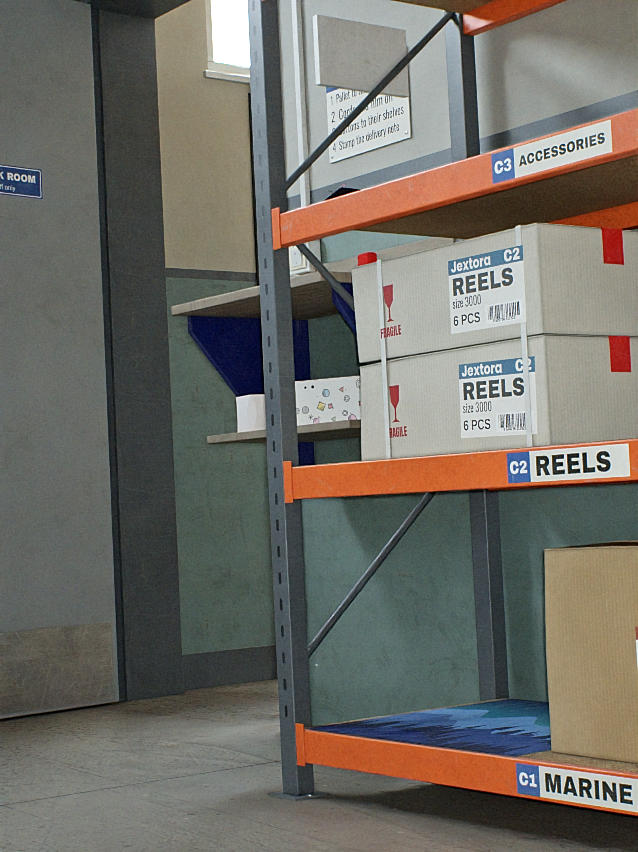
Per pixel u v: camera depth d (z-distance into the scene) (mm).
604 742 2544
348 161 3884
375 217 2883
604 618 2541
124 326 4932
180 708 4597
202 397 5181
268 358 3142
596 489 3253
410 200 2807
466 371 2785
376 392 2992
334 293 3371
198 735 4018
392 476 2851
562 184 2873
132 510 4904
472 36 3481
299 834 2735
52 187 4734
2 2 4656
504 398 2708
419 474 2793
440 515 3629
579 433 2664
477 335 2761
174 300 5144
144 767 3547
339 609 3190
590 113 3259
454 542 3593
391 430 2951
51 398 4679
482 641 3419
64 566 4670
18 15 4692
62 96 4781
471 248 2772
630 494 3182
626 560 2502
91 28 4875
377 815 2870
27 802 3174
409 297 2907
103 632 4749
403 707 3736
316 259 3213
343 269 3873
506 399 2704
